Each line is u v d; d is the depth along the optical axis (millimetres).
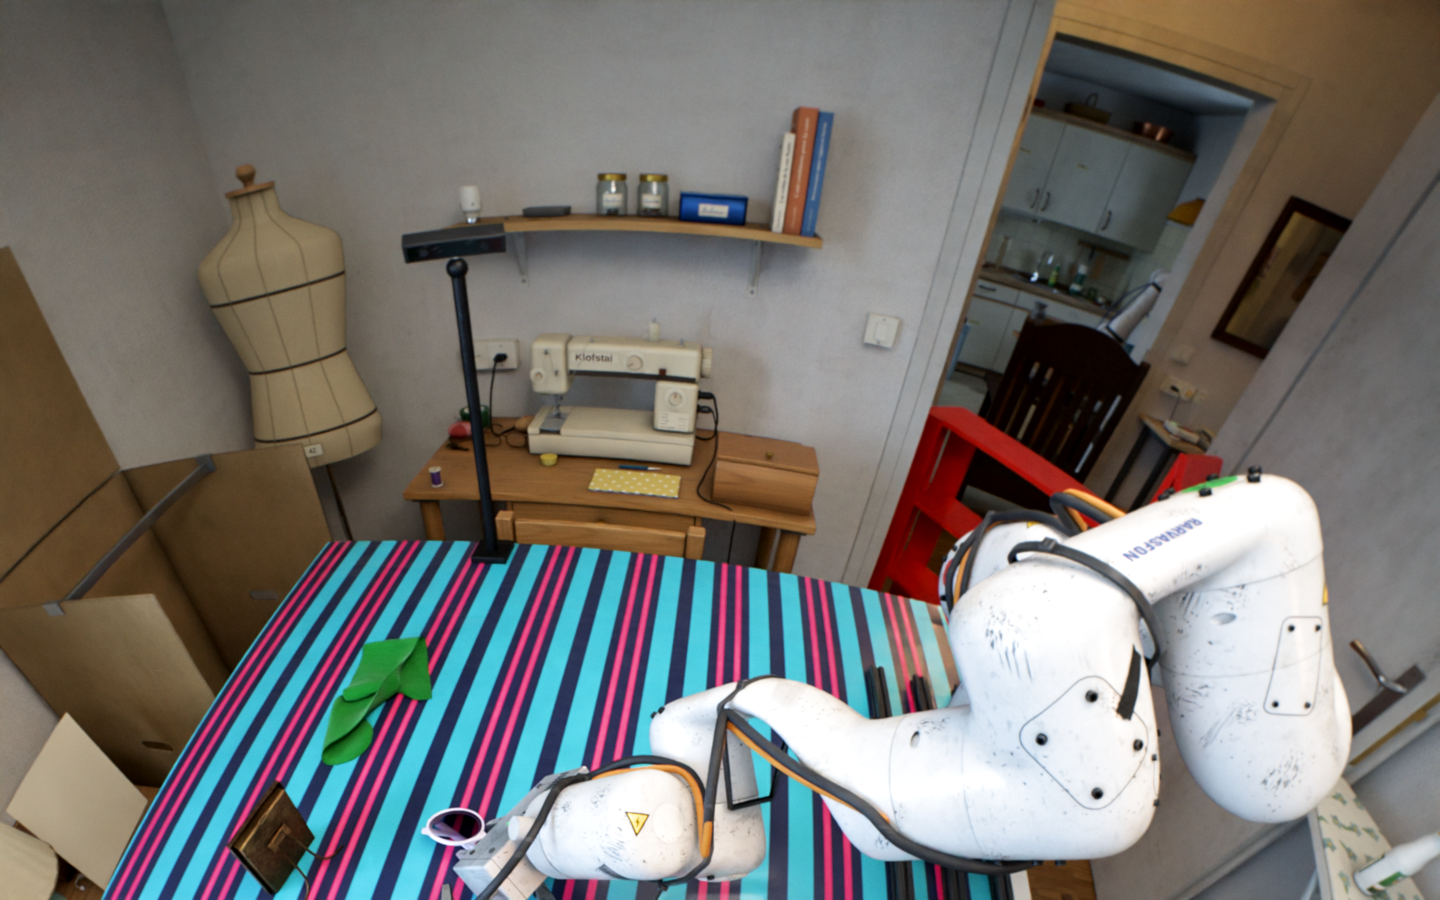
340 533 1947
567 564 929
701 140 805
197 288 1048
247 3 601
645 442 1261
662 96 740
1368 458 606
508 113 806
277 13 623
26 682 1010
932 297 959
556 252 1078
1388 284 481
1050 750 217
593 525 1010
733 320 1150
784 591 885
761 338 1173
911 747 289
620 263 1081
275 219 868
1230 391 1580
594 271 1108
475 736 758
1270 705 180
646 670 802
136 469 1040
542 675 804
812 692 360
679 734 429
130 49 590
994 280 3162
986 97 587
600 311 1196
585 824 417
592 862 428
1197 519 162
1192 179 2054
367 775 737
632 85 730
